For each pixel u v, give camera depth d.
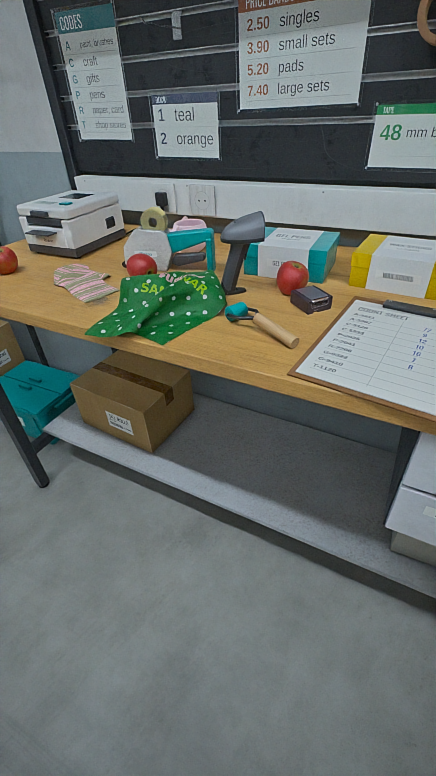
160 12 0.934
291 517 1.140
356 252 0.798
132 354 1.545
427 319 0.695
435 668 1.014
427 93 0.793
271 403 1.571
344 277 0.885
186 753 0.903
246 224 0.738
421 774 0.858
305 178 0.993
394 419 0.528
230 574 1.238
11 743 0.931
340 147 0.918
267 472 1.281
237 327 0.715
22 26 1.164
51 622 1.146
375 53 0.796
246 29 0.874
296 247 0.841
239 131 1.003
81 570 1.271
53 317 0.784
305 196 0.991
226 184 1.071
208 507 1.445
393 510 0.645
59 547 1.341
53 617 1.157
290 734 0.922
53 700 0.995
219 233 1.221
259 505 1.179
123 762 0.895
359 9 0.770
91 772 0.884
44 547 1.343
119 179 1.225
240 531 1.359
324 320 0.721
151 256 0.948
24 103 1.315
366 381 0.555
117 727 0.946
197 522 1.396
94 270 0.997
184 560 1.283
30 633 1.125
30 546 1.349
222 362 0.623
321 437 1.400
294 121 0.944
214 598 1.181
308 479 1.250
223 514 1.418
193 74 0.978
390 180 0.909
